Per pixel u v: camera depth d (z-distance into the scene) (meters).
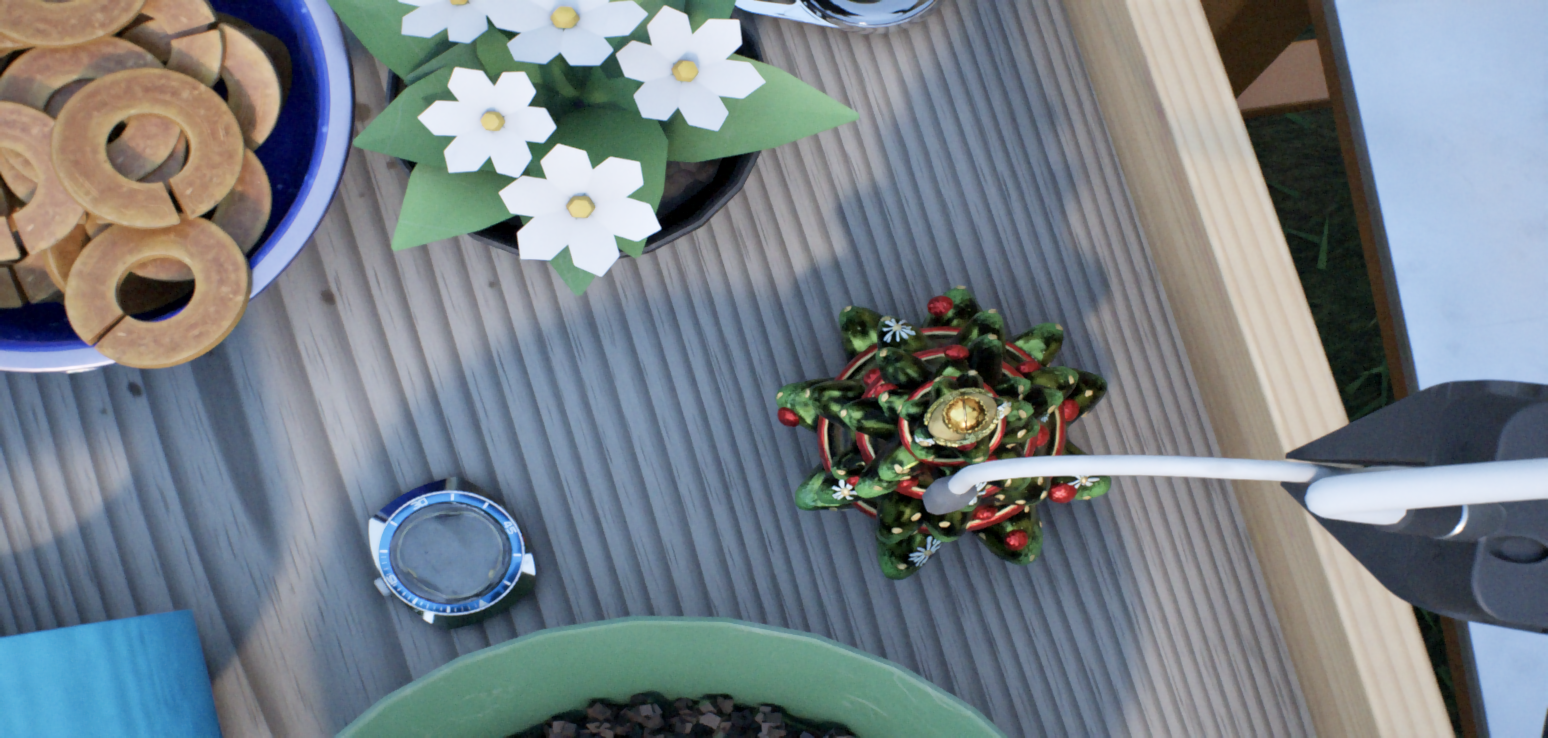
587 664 0.917
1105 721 0.984
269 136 0.992
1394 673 0.865
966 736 0.898
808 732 0.960
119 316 0.919
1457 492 0.572
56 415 0.990
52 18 0.916
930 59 0.997
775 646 0.896
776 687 0.939
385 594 0.978
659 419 0.990
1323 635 0.905
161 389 0.990
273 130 0.992
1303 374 0.871
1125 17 0.887
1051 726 0.984
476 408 0.990
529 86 0.838
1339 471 0.786
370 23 0.892
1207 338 0.938
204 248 0.921
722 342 0.991
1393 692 0.865
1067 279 0.993
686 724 0.964
